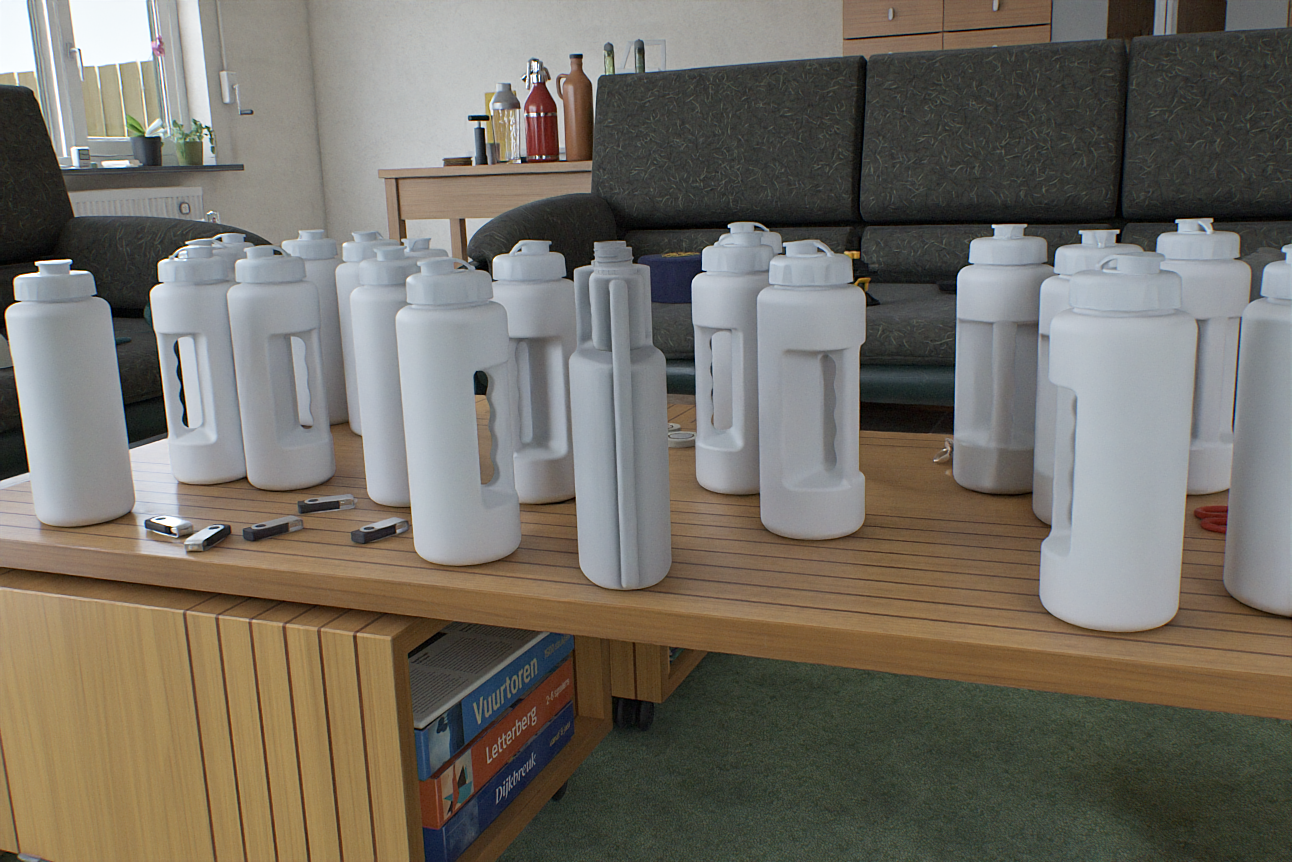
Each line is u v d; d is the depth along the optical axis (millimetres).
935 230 2687
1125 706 1510
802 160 2785
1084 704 1525
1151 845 1208
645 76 2952
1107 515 778
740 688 1599
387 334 1116
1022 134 2593
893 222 2865
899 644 812
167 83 5778
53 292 1094
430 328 934
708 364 1161
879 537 1017
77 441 1116
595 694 1360
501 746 1160
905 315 2235
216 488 1260
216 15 5869
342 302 1441
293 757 1013
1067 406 824
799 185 2792
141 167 5308
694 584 922
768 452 1014
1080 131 2554
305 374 1528
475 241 2560
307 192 6565
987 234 2633
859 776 1365
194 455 1260
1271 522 803
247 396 1217
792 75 2792
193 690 1038
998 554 964
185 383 1404
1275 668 738
